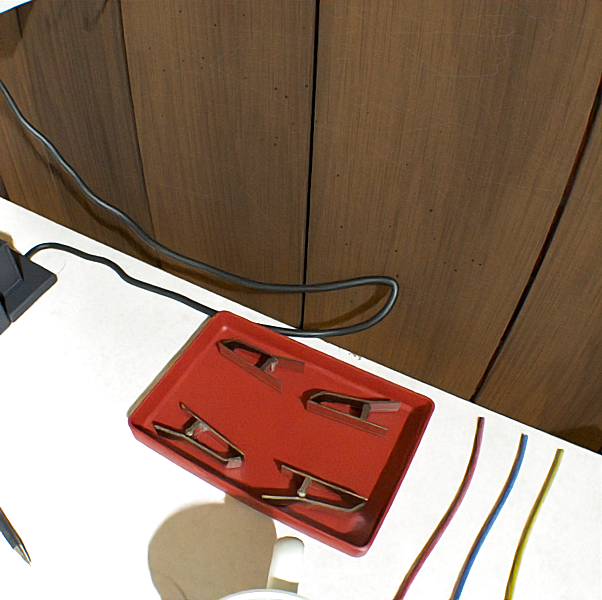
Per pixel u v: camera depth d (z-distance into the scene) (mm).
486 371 444
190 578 282
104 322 430
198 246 515
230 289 536
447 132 305
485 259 354
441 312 410
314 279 462
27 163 587
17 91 499
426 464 343
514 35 239
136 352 409
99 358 403
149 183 489
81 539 294
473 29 250
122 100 429
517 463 337
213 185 446
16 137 562
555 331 360
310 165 390
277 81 342
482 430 357
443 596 273
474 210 333
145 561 288
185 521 310
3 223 534
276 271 480
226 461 326
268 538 305
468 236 350
